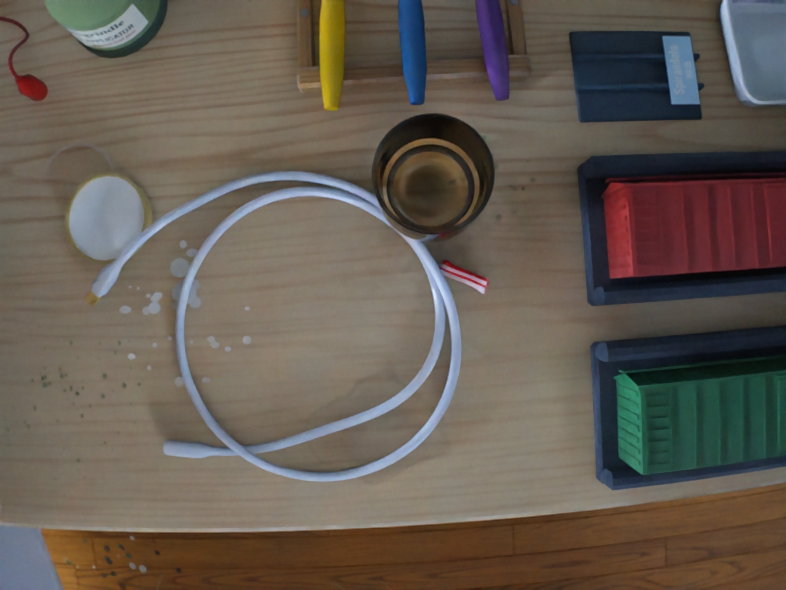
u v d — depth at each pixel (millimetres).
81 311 588
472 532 1372
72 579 1370
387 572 1370
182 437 584
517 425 584
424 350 586
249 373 586
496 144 591
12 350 587
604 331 586
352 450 584
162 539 1373
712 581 1366
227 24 596
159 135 593
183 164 592
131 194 577
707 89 592
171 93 594
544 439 583
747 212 512
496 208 590
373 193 590
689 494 582
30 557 1221
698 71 593
